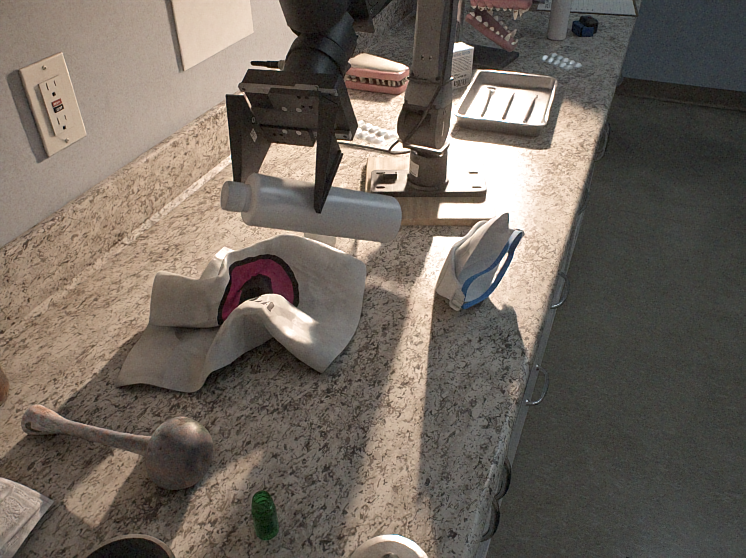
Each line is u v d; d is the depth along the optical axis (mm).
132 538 488
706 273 2416
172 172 1048
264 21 1238
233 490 635
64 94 831
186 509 618
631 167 3082
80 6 834
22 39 767
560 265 933
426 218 1002
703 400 1922
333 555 580
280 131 648
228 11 1119
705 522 1607
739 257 2495
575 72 1534
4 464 661
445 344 797
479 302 860
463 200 1043
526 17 1894
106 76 900
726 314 2230
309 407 718
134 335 815
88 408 720
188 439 607
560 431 1836
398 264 930
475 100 1400
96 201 906
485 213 1011
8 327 814
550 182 1115
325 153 596
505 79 1461
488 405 718
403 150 1217
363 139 1256
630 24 1832
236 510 617
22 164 805
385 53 1654
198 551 584
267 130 653
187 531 600
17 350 795
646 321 2205
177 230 1006
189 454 602
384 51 1666
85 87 870
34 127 809
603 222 2701
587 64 1577
